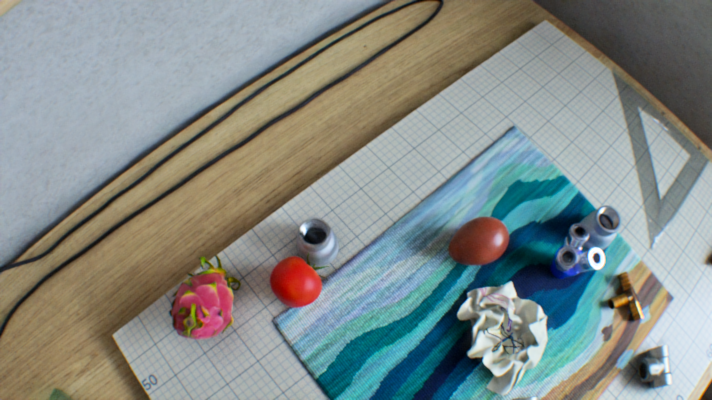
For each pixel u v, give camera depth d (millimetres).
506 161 684
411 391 542
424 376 550
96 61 562
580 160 686
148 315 589
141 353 564
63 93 555
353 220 649
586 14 924
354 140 733
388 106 762
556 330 569
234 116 759
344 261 622
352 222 647
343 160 717
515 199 656
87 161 670
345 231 642
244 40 737
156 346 569
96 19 517
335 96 773
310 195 667
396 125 718
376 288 603
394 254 623
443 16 859
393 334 575
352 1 843
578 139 704
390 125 745
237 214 680
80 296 621
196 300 512
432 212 649
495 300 580
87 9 496
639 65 886
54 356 577
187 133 747
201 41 675
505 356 556
